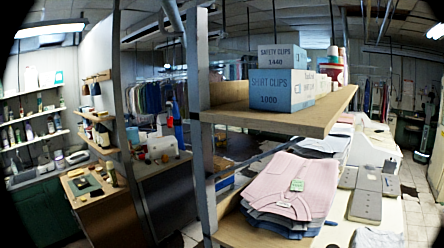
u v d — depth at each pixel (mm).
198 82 367
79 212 1192
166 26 2695
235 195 557
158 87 4792
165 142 2101
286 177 579
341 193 1323
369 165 1519
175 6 402
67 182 1505
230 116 340
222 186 2935
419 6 1399
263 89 368
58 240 1482
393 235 769
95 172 1782
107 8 2101
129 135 2482
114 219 1465
